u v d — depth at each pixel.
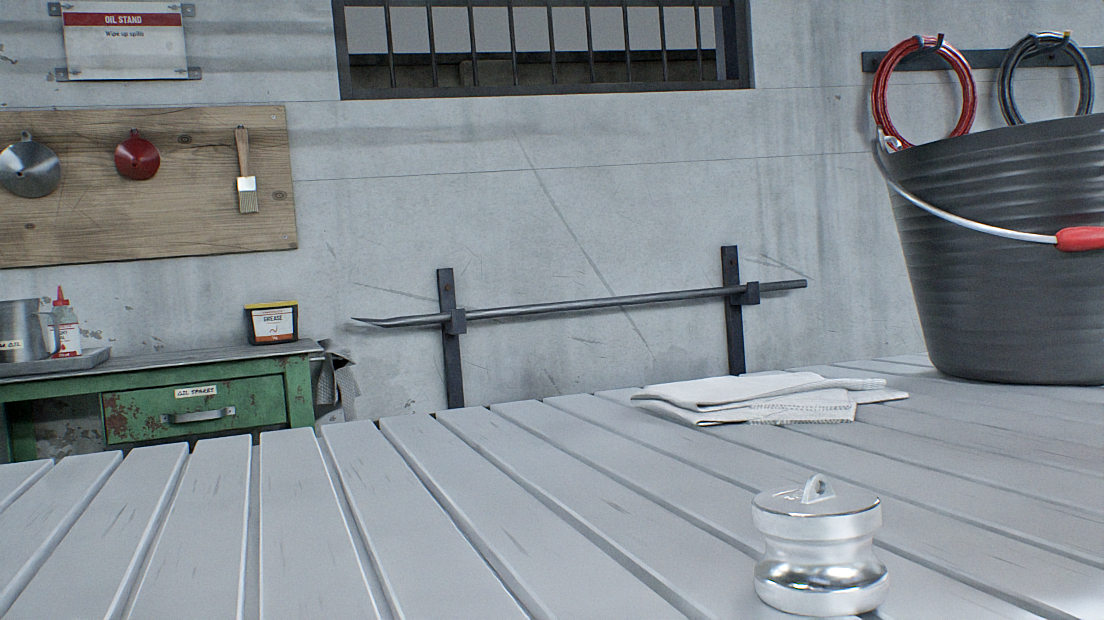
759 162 2.879
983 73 3.105
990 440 0.669
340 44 2.542
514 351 2.671
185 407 2.055
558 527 0.536
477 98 2.623
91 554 0.561
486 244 2.640
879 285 3.012
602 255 2.740
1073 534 0.459
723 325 2.858
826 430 0.747
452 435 0.855
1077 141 0.807
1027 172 0.830
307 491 0.678
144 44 2.356
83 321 2.351
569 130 2.702
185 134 2.390
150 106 2.384
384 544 0.530
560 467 0.689
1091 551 0.434
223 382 2.076
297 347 2.183
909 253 0.967
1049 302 0.845
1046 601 0.381
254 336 2.354
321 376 2.184
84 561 0.547
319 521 0.592
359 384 2.549
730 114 2.847
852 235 2.979
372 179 2.545
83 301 2.350
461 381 2.596
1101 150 0.802
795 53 2.905
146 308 2.392
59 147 2.309
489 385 2.652
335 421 2.533
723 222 2.849
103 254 2.342
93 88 2.346
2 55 2.288
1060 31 3.188
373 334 2.556
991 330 0.884
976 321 0.895
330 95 2.509
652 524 0.527
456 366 2.591
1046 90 3.178
